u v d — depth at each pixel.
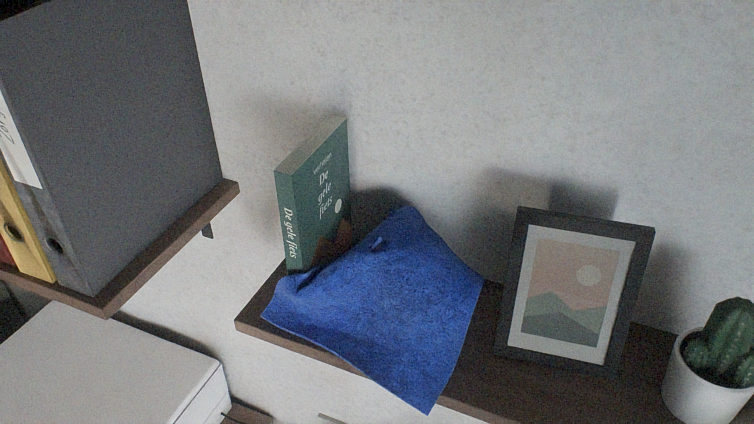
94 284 0.695
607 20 0.545
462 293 0.646
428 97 0.667
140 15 0.660
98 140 0.648
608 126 0.601
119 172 0.688
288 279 0.690
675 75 0.548
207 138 0.822
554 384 0.658
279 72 0.732
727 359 0.571
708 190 0.596
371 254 0.673
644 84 0.564
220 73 0.772
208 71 0.778
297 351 0.716
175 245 0.777
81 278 0.683
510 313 0.659
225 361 1.199
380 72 0.674
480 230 0.744
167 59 0.714
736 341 0.556
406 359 0.672
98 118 0.641
